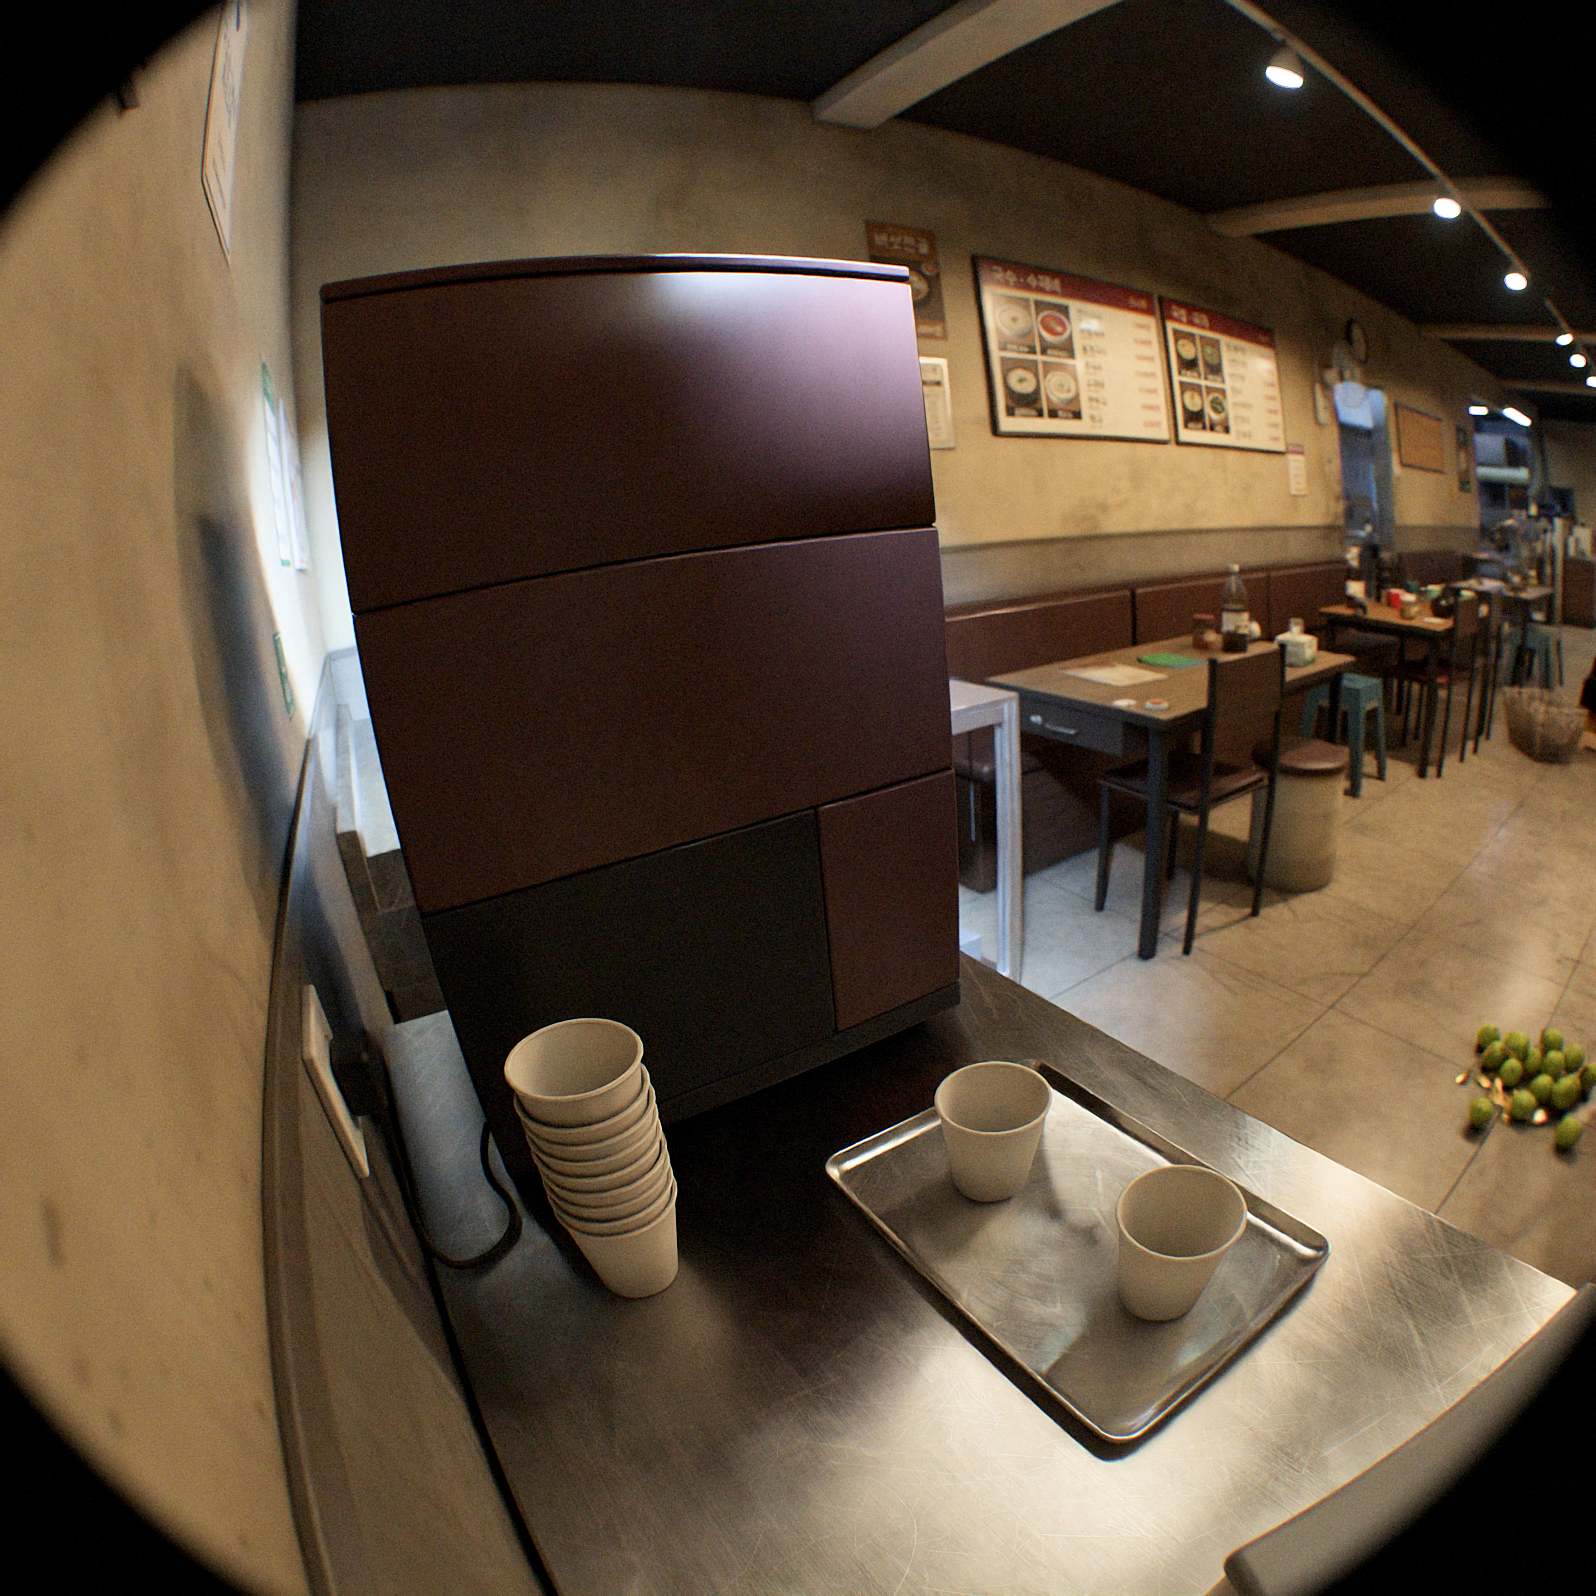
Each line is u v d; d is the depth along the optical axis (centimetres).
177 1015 20.4
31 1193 8.6
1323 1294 36.7
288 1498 11.7
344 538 41.7
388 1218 43.4
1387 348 438.3
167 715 27.6
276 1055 30.1
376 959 106.8
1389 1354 30.8
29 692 14.0
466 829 48.9
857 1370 39.6
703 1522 30.5
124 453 23.5
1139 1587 23.0
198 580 37.8
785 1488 32.4
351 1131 39.0
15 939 11.2
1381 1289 35.3
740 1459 34.4
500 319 42.3
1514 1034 146.0
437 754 47.1
